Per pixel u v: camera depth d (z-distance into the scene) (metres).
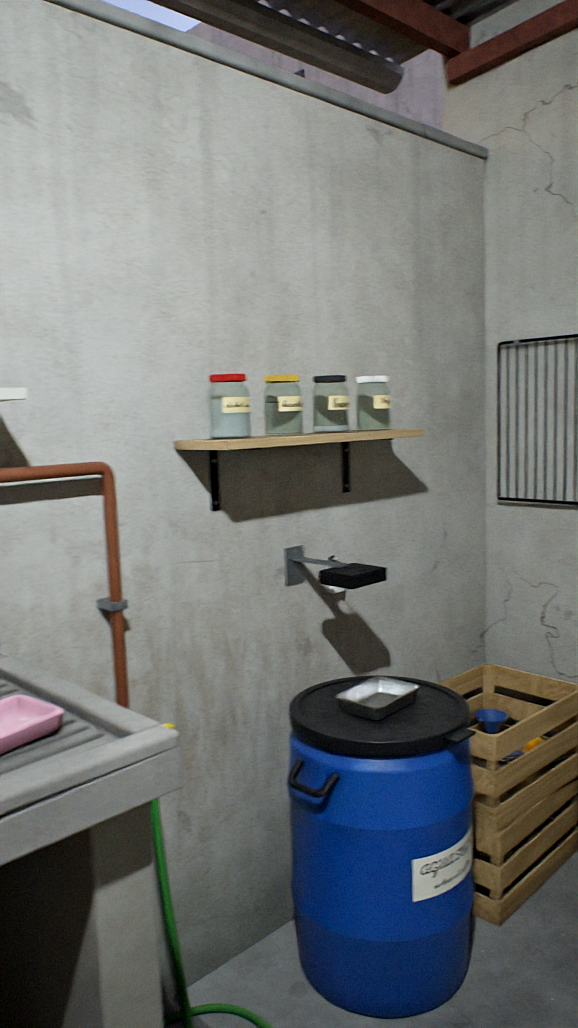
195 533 1.643
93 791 0.889
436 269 2.162
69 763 0.887
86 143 1.409
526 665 2.384
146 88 1.487
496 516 2.401
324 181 1.836
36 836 0.843
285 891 1.911
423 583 2.221
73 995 1.052
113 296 1.469
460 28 2.243
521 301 2.261
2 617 1.361
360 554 2.020
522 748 2.294
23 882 1.131
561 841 2.227
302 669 1.898
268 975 1.744
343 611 1.989
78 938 1.019
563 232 2.148
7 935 1.202
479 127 2.293
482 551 2.425
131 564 1.538
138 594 1.554
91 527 1.471
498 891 1.869
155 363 1.545
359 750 1.528
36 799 0.840
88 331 1.438
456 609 2.347
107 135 1.437
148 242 1.514
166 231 1.541
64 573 1.439
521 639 2.387
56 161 1.372
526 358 2.238
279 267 1.756
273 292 1.748
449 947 1.616
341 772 1.549
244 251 1.682
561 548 2.259
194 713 1.674
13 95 1.310
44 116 1.351
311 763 1.598
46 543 1.410
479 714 2.320
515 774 1.900
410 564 2.172
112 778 0.905
